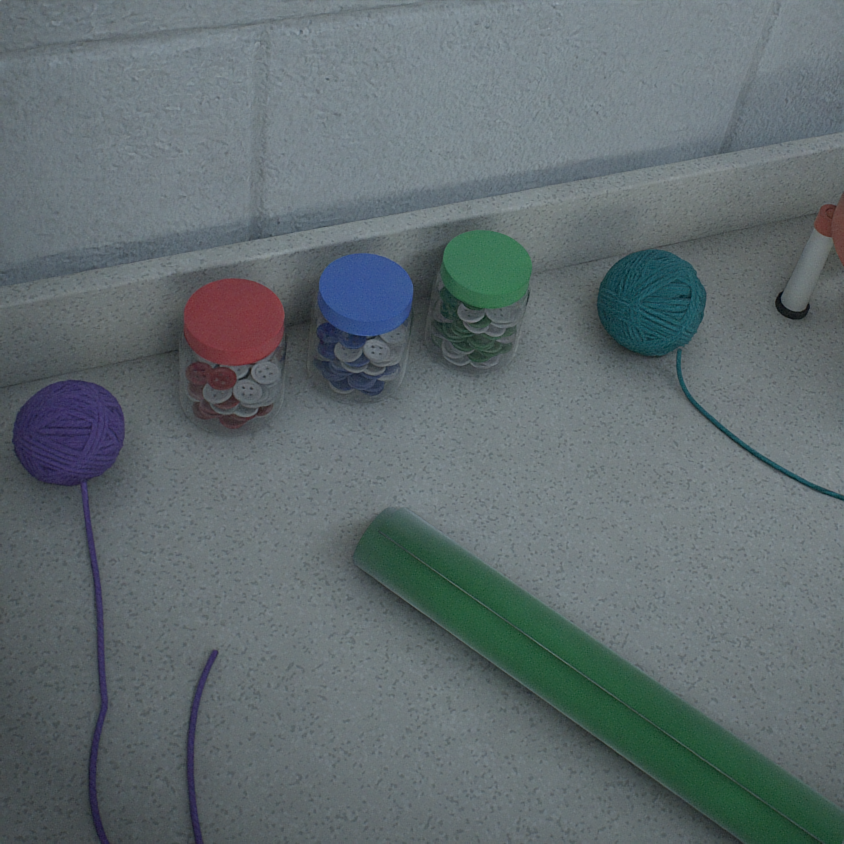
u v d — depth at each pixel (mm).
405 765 764
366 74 888
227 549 840
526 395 972
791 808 746
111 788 726
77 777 726
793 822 744
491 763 774
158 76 817
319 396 937
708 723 777
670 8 969
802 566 911
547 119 996
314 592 830
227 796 734
